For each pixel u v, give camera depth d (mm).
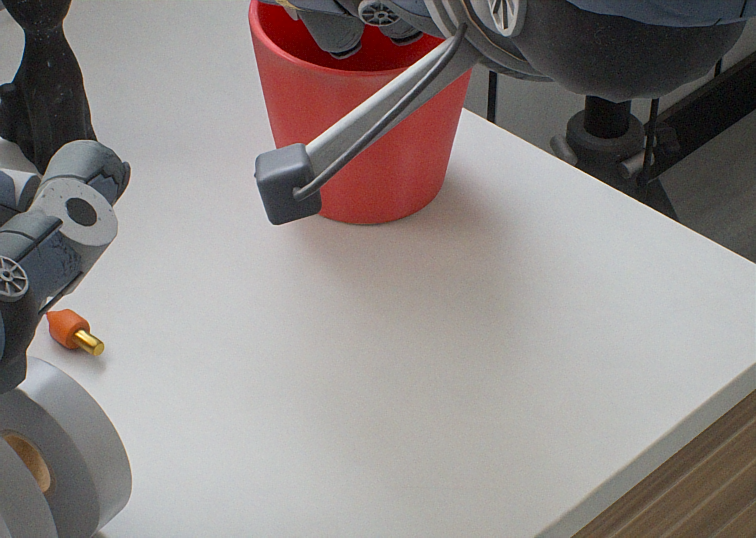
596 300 1021
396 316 1011
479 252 1048
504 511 915
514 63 764
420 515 913
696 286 1030
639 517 980
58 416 851
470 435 950
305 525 908
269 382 975
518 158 1106
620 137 1547
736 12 616
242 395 968
